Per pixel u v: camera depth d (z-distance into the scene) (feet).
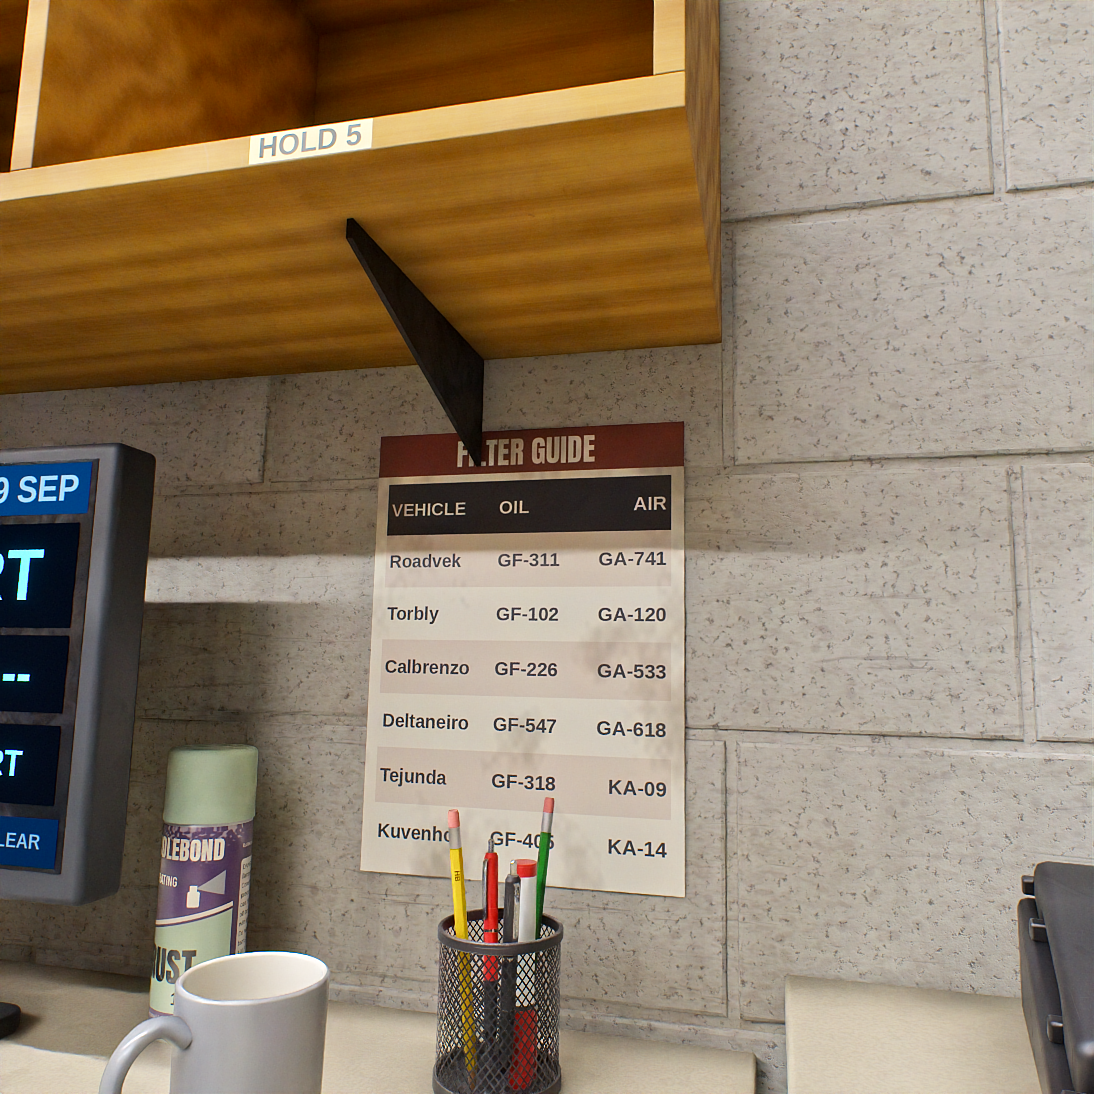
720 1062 1.948
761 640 2.141
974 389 2.099
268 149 1.490
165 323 2.198
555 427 2.351
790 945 2.030
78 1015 2.135
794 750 2.088
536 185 1.537
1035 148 2.142
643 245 1.746
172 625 2.559
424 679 2.331
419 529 2.395
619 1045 2.026
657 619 2.200
